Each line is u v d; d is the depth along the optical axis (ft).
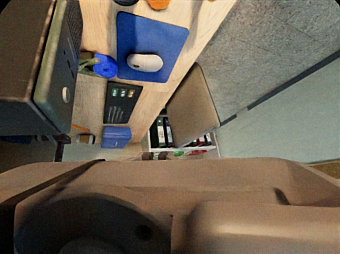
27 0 0.622
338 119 5.197
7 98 0.460
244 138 8.835
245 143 8.764
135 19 1.137
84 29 1.163
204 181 0.239
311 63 5.696
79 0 0.983
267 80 6.397
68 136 3.083
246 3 3.338
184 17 1.187
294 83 6.441
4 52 0.508
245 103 8.250
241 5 3.364
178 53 1.505
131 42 1.316
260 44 4.499
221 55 4.714
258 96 7.678
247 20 3.722
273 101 7.292
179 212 0.171
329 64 5.423
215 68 5.253
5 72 0.485
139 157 0.457
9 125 0.603
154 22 1.180
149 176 0.268
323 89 5.578
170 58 1.552
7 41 0.526
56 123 0.645
